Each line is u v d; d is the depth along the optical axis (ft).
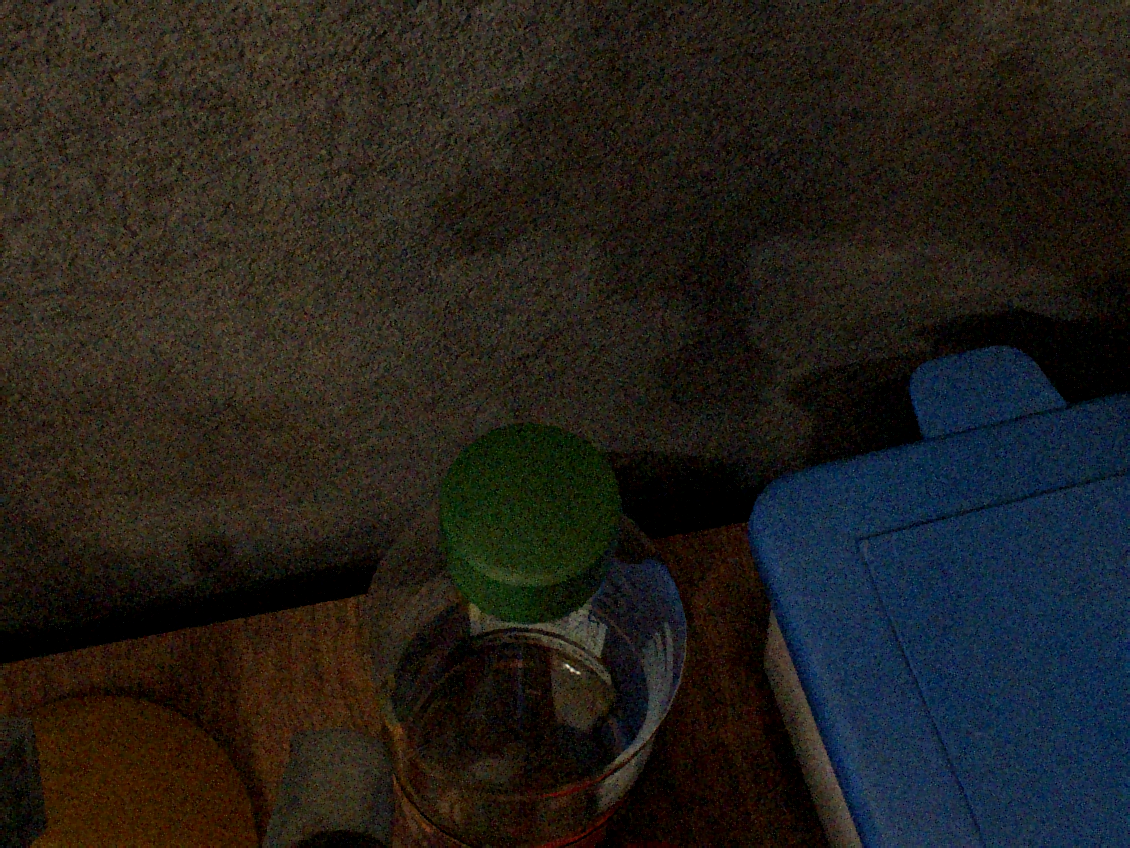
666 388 1.376
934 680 1.115
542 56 0.895
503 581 0.741
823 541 1.182
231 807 1.356
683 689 1.486
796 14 0.915
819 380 1.443
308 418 1.261
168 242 0.980
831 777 1.282
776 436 1.551
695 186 1.069
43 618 1.535
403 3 0.825
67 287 1.000
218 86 0.851
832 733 1.096
